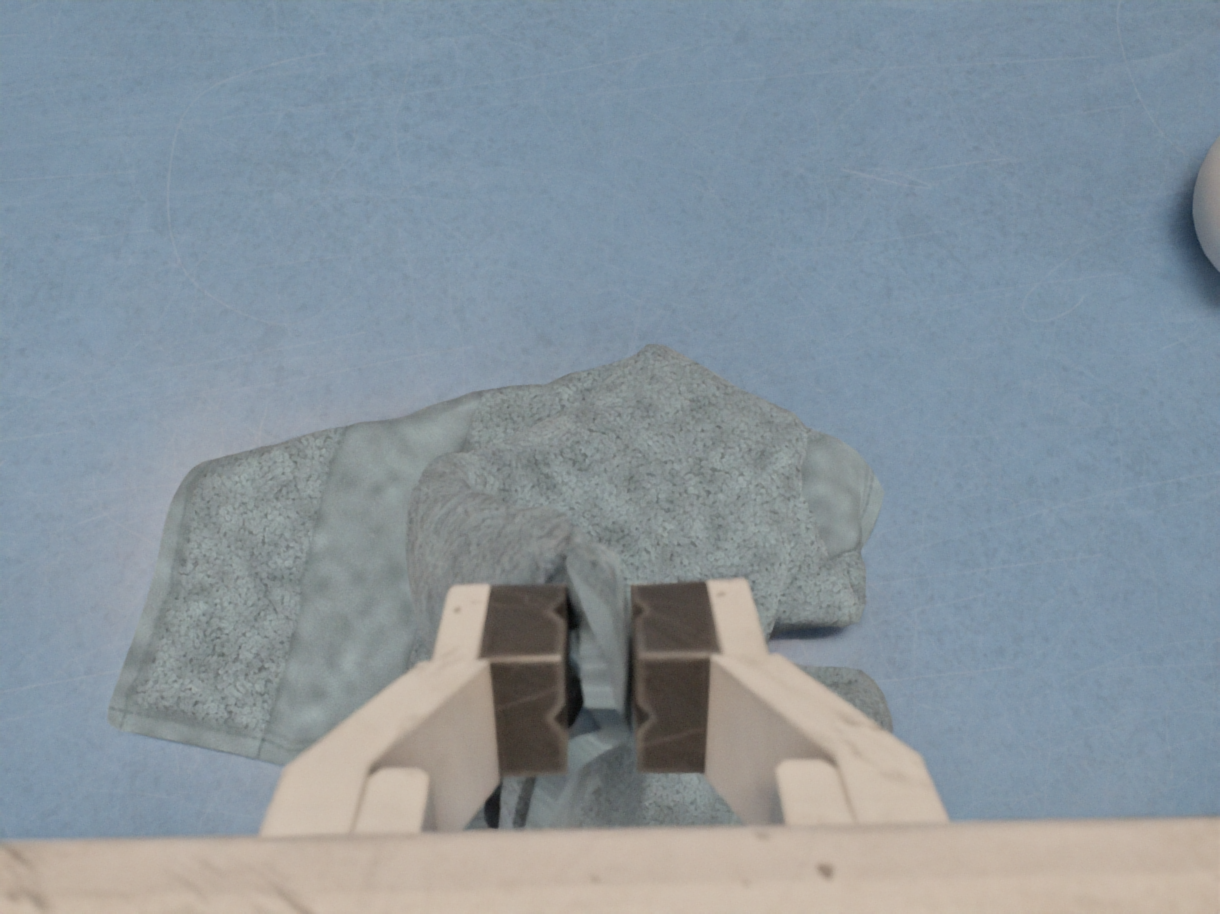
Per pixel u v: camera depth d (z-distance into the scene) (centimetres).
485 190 35.0
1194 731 30.3
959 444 32.9
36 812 27.4
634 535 27.3
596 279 34.1
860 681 27.8
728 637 10.2
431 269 33.8
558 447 27.5
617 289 34.0
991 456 32.9
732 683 9.6
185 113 35.2
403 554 28.9
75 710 28.3
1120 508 32.6
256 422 31.5
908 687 30.1
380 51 36.7
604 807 14.9
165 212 33.8
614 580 11.1
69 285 32.7
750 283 34.4
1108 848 6.5
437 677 9.6
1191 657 31.1
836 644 30.4
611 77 37.0
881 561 31.4
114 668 28.8
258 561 29.1
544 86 36.6
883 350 33.9
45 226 33.3
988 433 33.2
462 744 9.8
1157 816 29.4
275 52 36.3
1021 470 32.8
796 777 8.2
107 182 34.1
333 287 33.3
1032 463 32.9
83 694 28.5
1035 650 30.8
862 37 38.4
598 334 33.4
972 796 29.2
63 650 28.8
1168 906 6.1
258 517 29.2
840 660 30.3
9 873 6.5
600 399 29.3
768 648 30.2
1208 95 38.6
